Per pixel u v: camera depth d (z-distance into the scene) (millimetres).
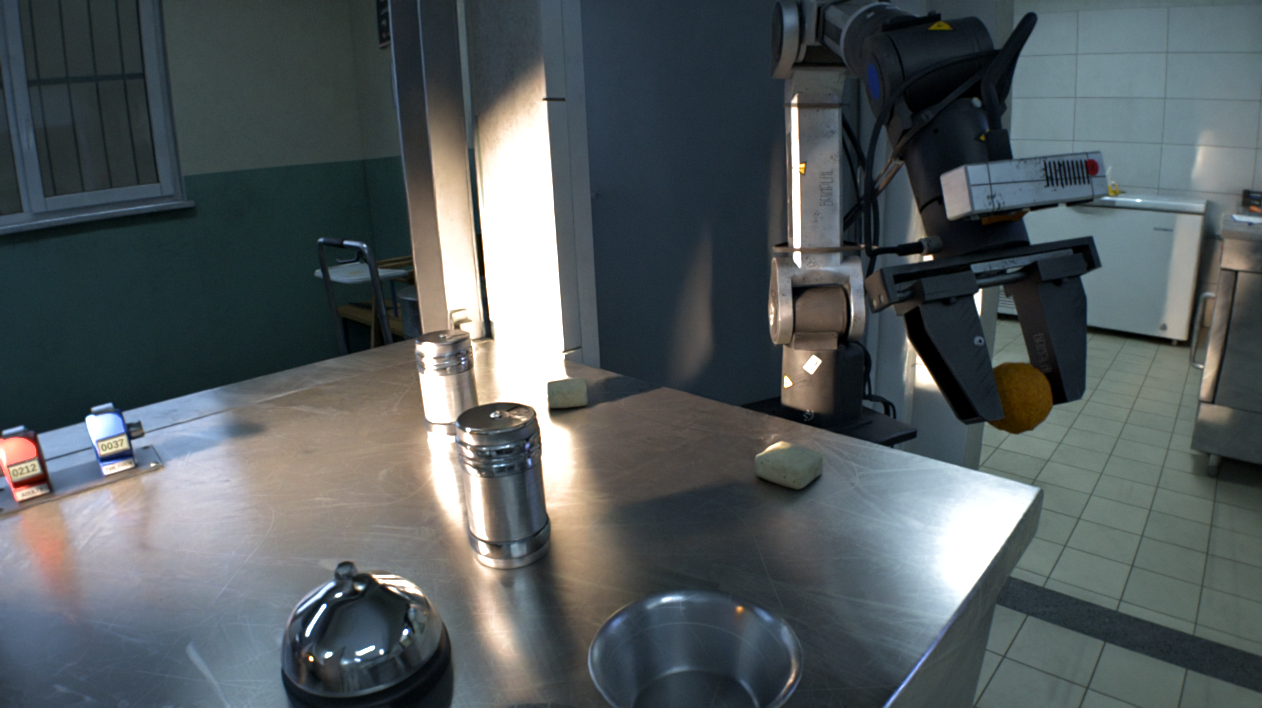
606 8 1977
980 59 379
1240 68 3502
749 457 548
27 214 2563
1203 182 3833
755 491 493
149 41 2770
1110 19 3983
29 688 292
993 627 1571
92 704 287
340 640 288
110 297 2825
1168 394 2947
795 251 693
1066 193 326
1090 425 2682
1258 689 1220
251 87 3108
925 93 391
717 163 1842
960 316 367
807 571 394
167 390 3076
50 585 382
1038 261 370
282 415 683
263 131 3194
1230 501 1983
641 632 311
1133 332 3988
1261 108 3474
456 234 896
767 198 1760
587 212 830
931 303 368
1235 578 1601
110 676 308
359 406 701
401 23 862
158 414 696
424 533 454
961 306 369
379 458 574
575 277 835
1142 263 3672
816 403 718
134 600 373
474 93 850
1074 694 1321
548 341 858
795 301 699
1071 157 326
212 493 514
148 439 626
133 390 2960
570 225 815
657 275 2096
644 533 445
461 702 304
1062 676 1378
